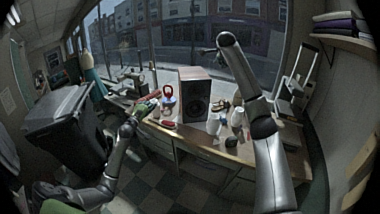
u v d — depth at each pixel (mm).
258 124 292
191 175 1208
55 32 2230
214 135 721
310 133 548
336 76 307
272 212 101
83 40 2362
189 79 650
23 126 345
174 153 918
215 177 916
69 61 2934
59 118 578
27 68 700
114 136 1820
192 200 1029
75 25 2267
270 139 249
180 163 1053
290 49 623
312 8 322
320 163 326
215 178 908
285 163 170
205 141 684
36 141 471
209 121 679
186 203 1001
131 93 1404
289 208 89
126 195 1023
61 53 4061
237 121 727
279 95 705
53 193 88
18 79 380
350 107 176
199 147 649
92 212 710
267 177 165
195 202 1007
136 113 572
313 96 600
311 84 509
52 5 706
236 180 665
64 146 685
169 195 1081
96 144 1056
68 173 1039
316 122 502
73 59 3064
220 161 654
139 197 1028
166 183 1210
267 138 261
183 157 1080
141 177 1255
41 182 83
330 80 376
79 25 2094
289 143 514
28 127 385
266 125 274
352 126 143
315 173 332
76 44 2794
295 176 388
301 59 599
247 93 324
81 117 866
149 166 1400
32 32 882
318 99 521
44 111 553
